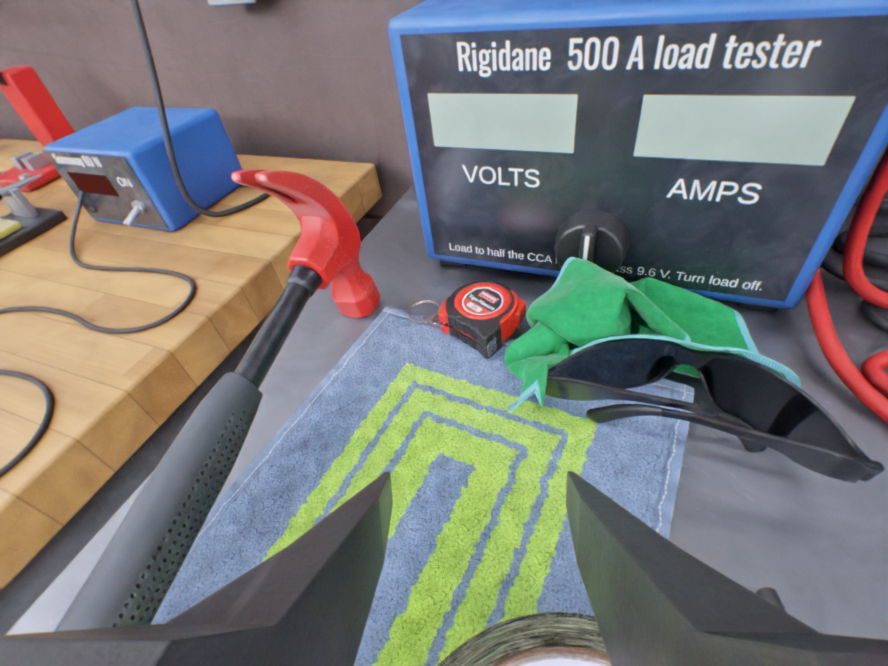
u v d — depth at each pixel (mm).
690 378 273
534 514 220
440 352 305
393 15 455
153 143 437
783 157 234
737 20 205
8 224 490
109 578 176
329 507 234
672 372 277
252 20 513
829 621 181
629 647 83
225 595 72
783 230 258
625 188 274
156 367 335
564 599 193
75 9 592
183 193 454
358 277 322
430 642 187
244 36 530
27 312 401
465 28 248
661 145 251
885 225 357
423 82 276
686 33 215
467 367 293
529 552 208
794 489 219
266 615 67
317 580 77
